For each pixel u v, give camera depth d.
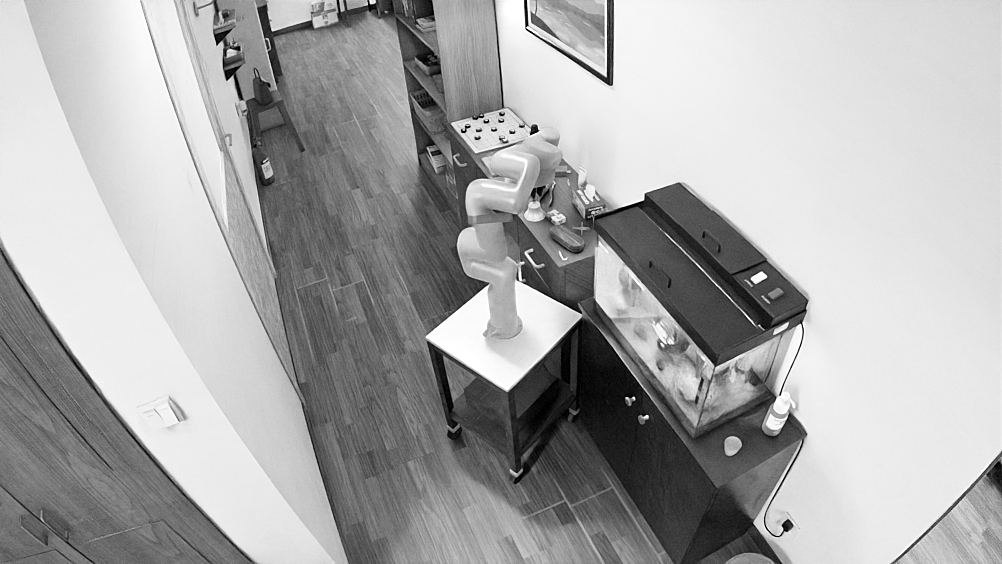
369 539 2.279
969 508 2.030
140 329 1.043
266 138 4.809
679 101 1.778
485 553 2.217
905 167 1.074
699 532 1.818
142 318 1.031
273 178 4.260
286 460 1.805
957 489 1.114
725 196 1.733
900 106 1.030
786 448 1.630
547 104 2.698
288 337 3.126
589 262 2.252
